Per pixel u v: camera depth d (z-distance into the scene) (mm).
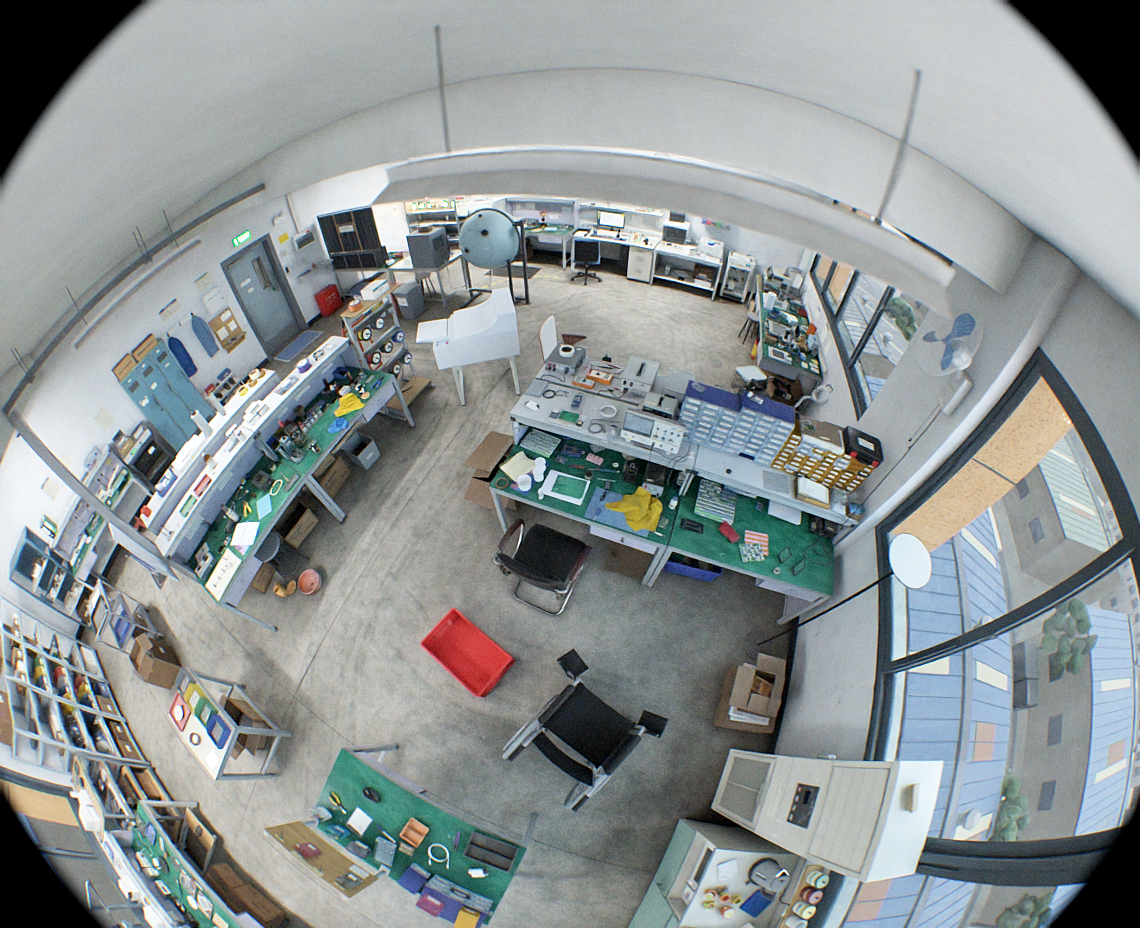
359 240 4823
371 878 964
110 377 2168
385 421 4043
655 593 2928
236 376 4451
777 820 1186
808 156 909
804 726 1855
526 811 1925
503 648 2653
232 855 1123
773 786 1412
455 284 6179
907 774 698
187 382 3306
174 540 1766
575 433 2423
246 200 1770
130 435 2715
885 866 489
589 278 6234
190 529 2072
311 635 2576
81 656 1424
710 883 1068
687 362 4726
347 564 2995
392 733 2193
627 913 1398
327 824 1209
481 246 4532
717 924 885
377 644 2600
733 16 237
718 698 2409
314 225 4630
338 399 3158
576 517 2440
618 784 2056
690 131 1028
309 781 1829
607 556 3112
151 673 1717
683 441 2375
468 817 1865
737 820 1510
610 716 1975
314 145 1360
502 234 4489
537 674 2544
